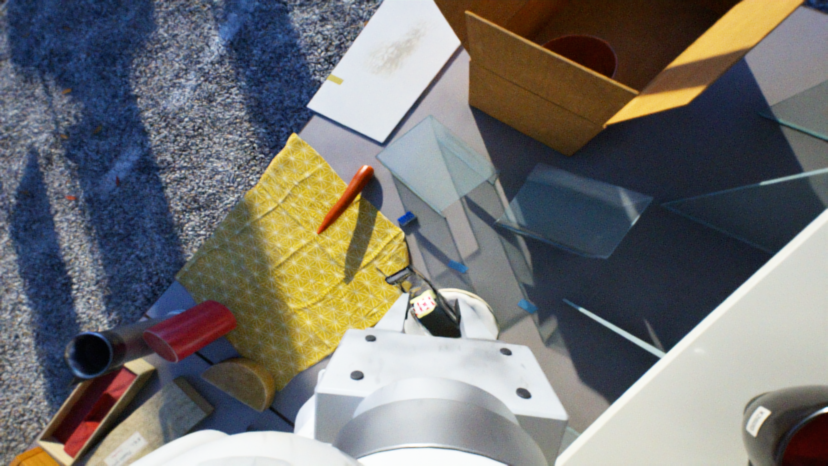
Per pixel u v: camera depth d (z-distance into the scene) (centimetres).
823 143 44.4
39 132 157.1
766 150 45.5
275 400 57.6
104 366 50.0
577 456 23.8
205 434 32.8
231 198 135.7
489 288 51.5
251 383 55.4
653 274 47.2
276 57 134.8
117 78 149.4
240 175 136.6
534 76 35.6
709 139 46.8
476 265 52.0
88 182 149.8
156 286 142.5
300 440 7.0
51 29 158.3
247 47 138.4
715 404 22.4
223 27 140.7
